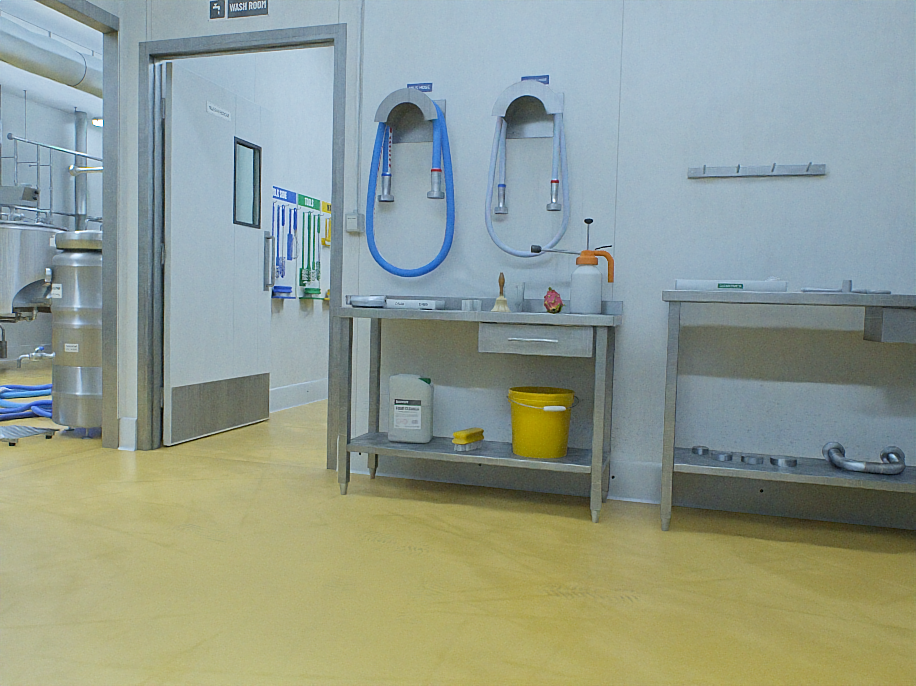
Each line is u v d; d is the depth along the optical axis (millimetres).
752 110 2985
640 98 3110
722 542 2634
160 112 3914
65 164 9642
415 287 3442
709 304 3065
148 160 3843
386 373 3504
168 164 3946
